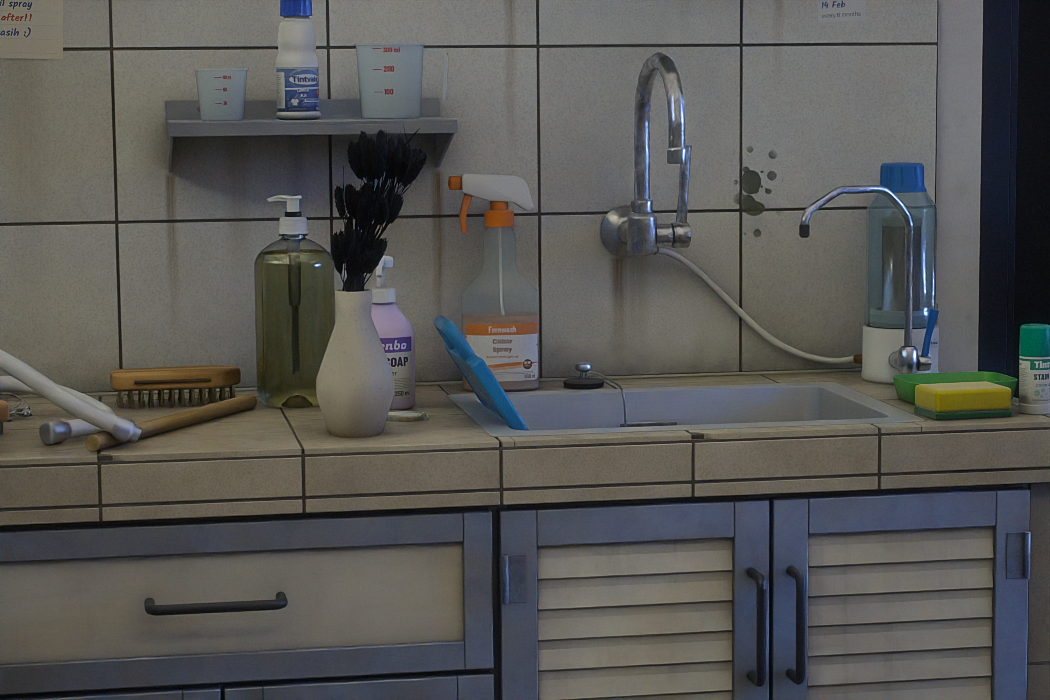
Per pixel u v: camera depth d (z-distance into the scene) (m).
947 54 2.857
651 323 2.821
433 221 2.759
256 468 2.301
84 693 2.313
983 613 2.465
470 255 2.772
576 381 2.731
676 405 2.712
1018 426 2.440
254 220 2.724
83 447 2.327
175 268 2.712
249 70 2.701
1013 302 2.915
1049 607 2.495
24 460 2.261
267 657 2.329
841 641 2.442
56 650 2.298
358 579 2.344
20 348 2.691
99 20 2.664
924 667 2.462
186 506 2.292
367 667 2.349
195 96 2.694
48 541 2.277
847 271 2.858
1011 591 2.464
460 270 2.772
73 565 2.291
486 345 2.698
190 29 2.684
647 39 2.780
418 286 2.765
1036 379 2.488
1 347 2.687
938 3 2.847
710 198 2.816
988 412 2.469
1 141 2.661
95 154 2.681
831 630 2.440
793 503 2.409
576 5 2.760
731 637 2.421
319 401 2.386
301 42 2.584
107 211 2.691
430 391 2.723
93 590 2.298
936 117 2.857
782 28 2.808
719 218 2.821
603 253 2.801
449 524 2.347
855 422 2.442
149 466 2.282
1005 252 2.905
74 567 2.292
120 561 2.299
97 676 2.301
